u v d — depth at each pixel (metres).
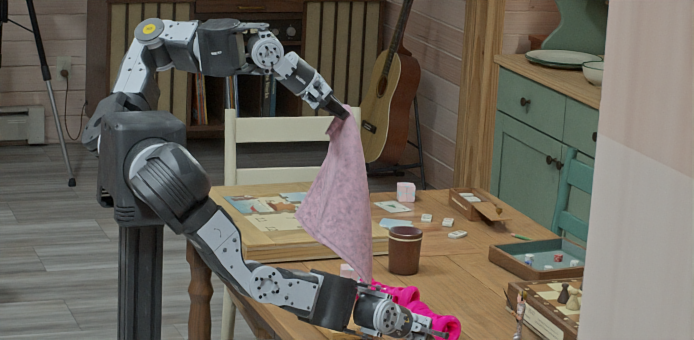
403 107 6.829
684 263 0.577
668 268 0.587
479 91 6.697
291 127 4.311
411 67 6.807
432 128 7.080
